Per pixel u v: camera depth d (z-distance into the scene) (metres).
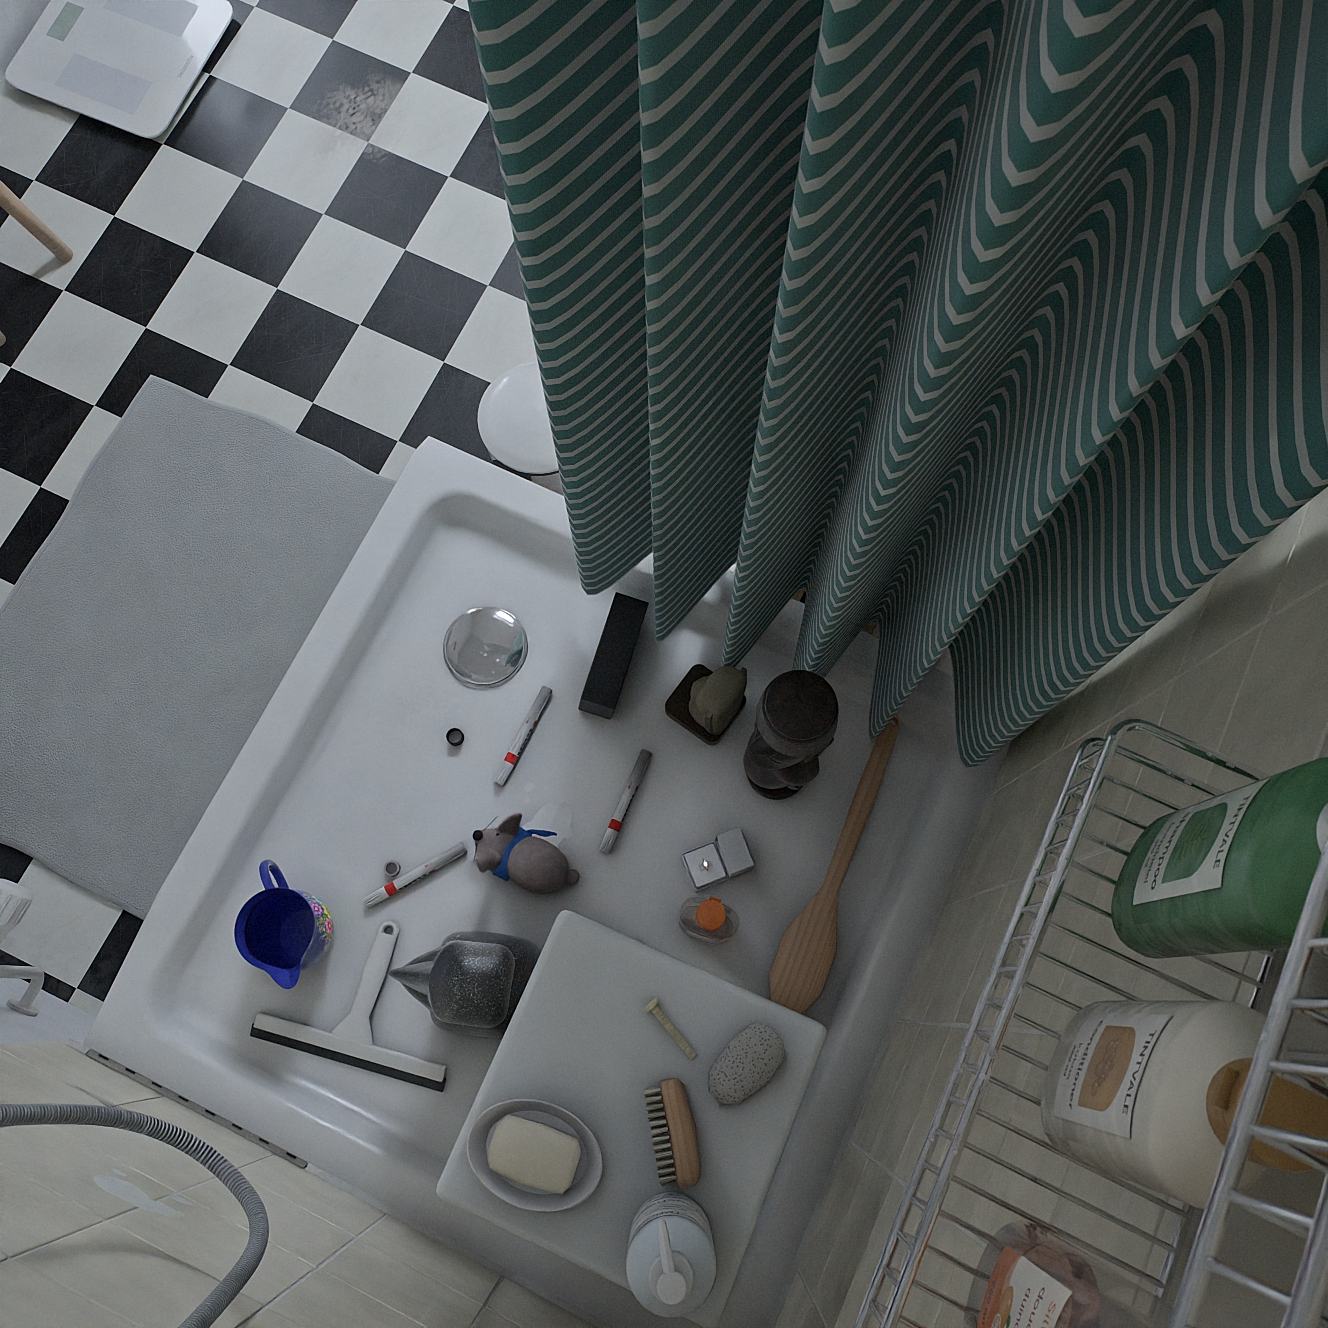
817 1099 1.473
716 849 1.585
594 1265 1.111
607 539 1.461
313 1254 1.181
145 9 2.178
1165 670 1.030
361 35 2.194
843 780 1.619
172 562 1.924
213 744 1.847
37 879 1.804
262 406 2.004
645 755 1.614
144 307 2.052
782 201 0.888
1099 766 0.579
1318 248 0.701
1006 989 1.072
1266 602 0.861
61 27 2.168
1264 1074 0.303
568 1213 1.122
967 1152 0.968
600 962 1.180
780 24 0.702
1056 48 0.501
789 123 0.806
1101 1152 0.503
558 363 1.016
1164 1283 0.564
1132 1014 0.520
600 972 1.177
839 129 0.608
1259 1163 0.409
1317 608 0.762
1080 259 0.823
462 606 1.687
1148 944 0.574
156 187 2.113
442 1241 1.429
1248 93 0.573
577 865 1.591
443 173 2.119
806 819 1.606
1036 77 0.524
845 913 1.574
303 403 2.005
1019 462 0.925
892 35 0.583
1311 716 0.697
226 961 1.562
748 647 1.570
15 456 1.982
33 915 1.790
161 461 1.970
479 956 1.278
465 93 2.161
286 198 2.107
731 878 1.586
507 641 1.660
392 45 2.188
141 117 2.120
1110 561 1.008
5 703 1.865
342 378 2.017
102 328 2.042
